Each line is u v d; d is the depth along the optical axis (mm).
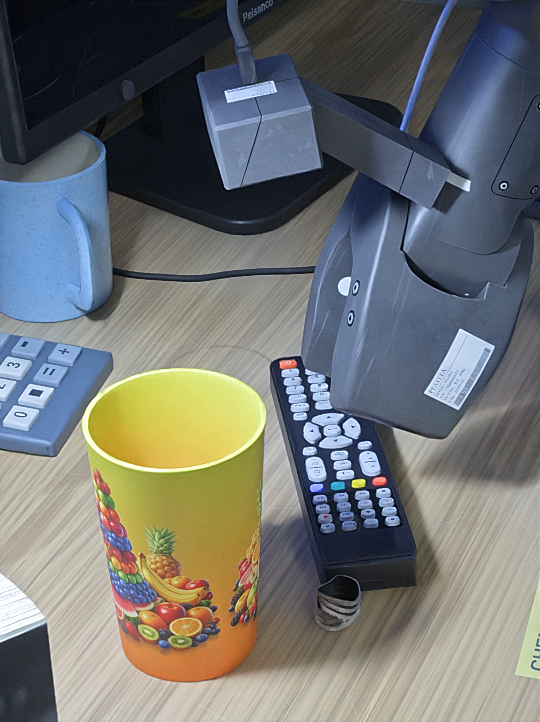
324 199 1247
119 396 833
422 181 865
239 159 822
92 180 1086
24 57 1051
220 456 855
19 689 625
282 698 836
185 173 1259
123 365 1078
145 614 827
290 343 1093
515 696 833
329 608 888
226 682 847
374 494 930
